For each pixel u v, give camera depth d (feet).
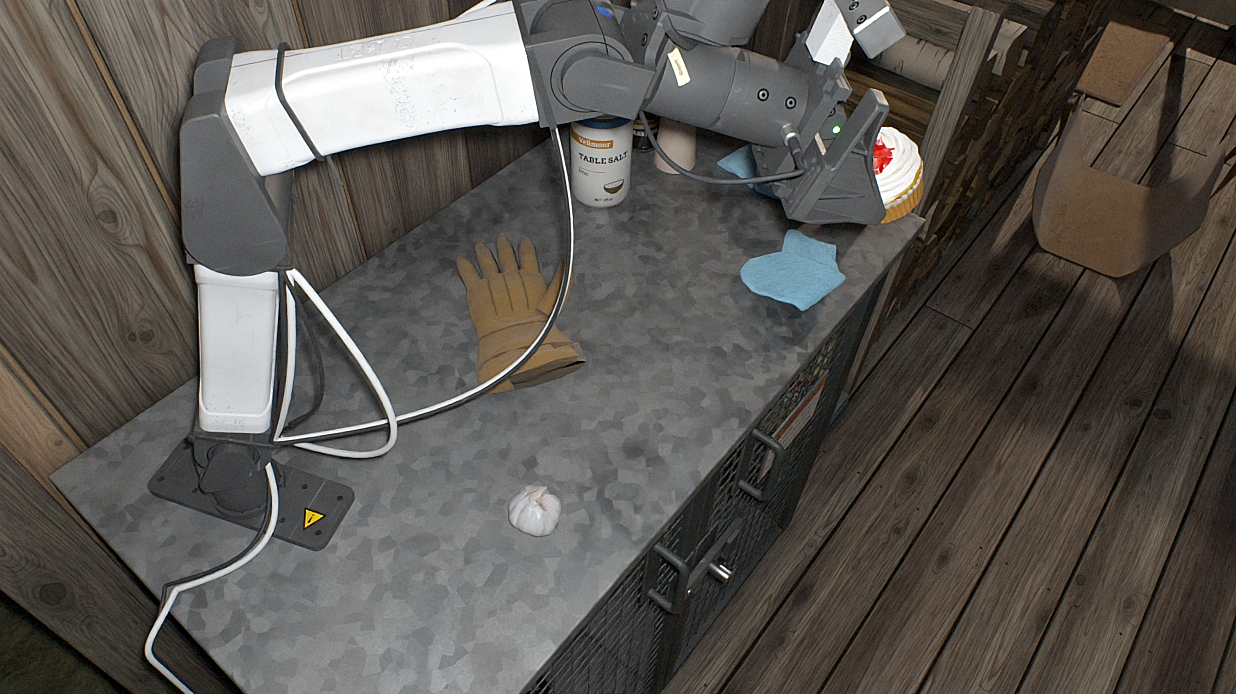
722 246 3.548
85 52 2.209
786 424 3.716
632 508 2.713
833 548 5.717
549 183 3.805
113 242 2.543
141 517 2.659
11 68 2.091
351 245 3.357
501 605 2.490
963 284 7.435
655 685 4.695
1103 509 6.013
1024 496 6.072
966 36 4.285
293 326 1.977
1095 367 6.834
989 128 5.733
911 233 3.625
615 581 2.551
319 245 3.217
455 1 3.143
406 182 3.426
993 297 7.336
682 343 3.184
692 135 3.755
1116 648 5.298
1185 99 9.466
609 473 2.799
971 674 5.172
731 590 5.317
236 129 1.605
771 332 3.230
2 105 2.116
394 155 3.294
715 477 3.187
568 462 2.824
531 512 2.552
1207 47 10.235
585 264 3.460
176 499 2.665
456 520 2.673
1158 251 7.236
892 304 6.235
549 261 3.467
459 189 3.721
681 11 1.642
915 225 3.661
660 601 3.244
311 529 2.605
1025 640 5.320
